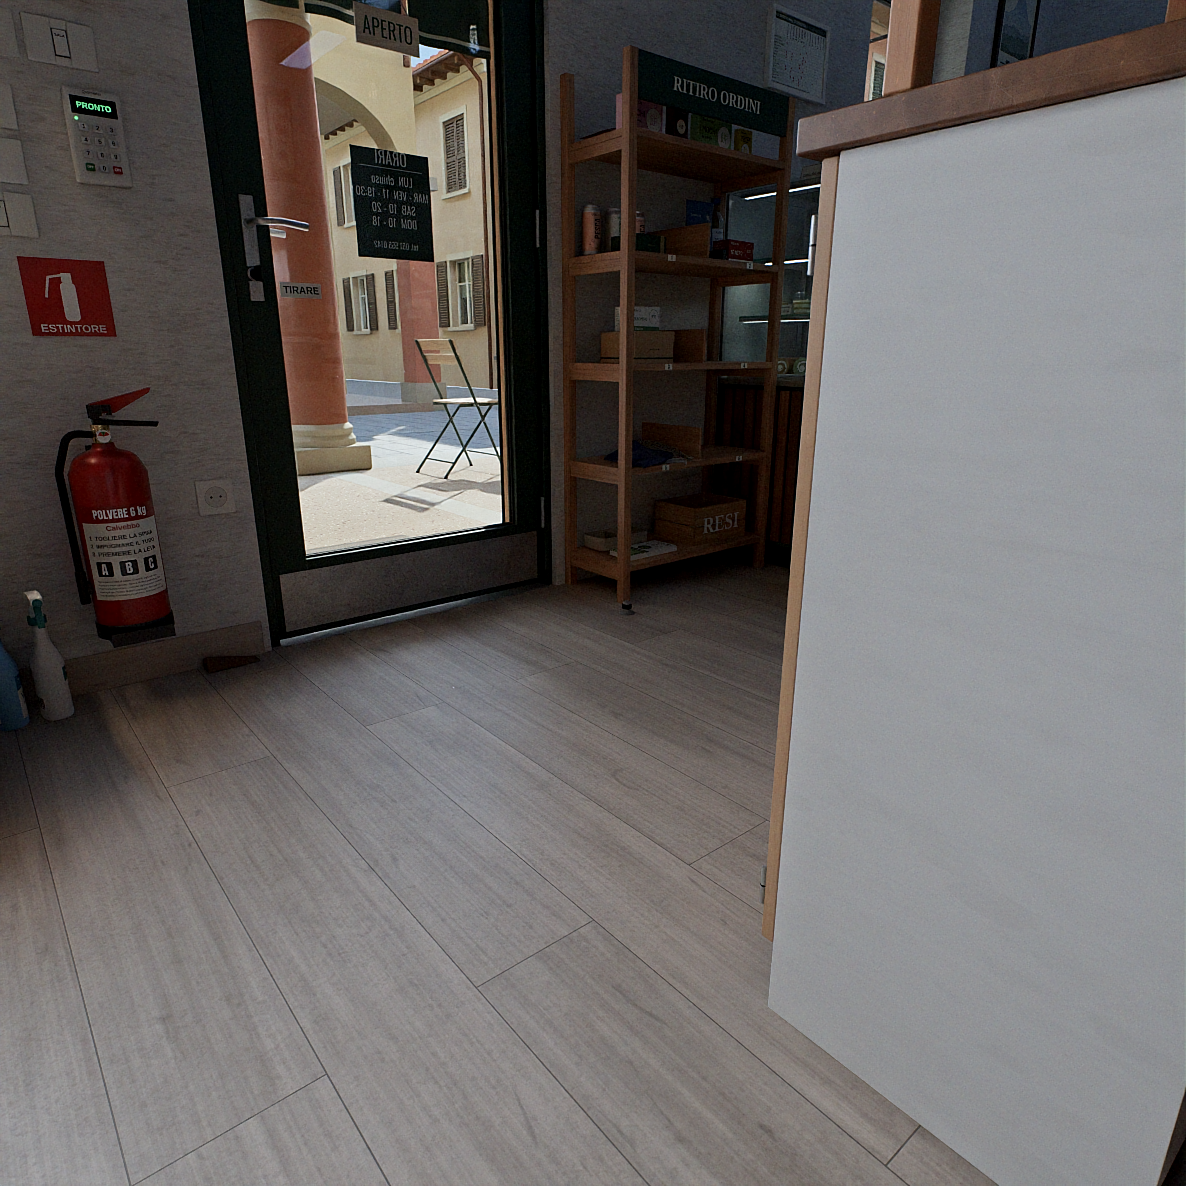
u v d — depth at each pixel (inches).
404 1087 32.98
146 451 69.56
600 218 90.90
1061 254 21.81
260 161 71.24
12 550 64.99
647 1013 36.66
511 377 93.70
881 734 29.29
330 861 47.56
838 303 27.31
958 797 27.35
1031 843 25.65
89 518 63.05
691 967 39.39
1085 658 23.31
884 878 30.42
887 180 25.17
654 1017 36.44
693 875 46.30
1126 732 22.83
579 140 90.24
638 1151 30.34
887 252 25.62
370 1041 35.17
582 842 49.40
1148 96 19.69
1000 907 26.91
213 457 73.18
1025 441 23.46
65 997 37.57
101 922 42.49
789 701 32.49
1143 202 20.17
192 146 66.50
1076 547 22.93
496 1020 36.28
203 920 42.64
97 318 64.96
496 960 39.85
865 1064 32.97
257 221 70.01
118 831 50.53
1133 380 21.07
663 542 103.68
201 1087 32.98
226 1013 36.66
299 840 49.60
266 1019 36.33
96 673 70.74
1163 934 23.09
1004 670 25.25
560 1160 30.01
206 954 40.24
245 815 52.27
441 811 52.72
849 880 31.77
